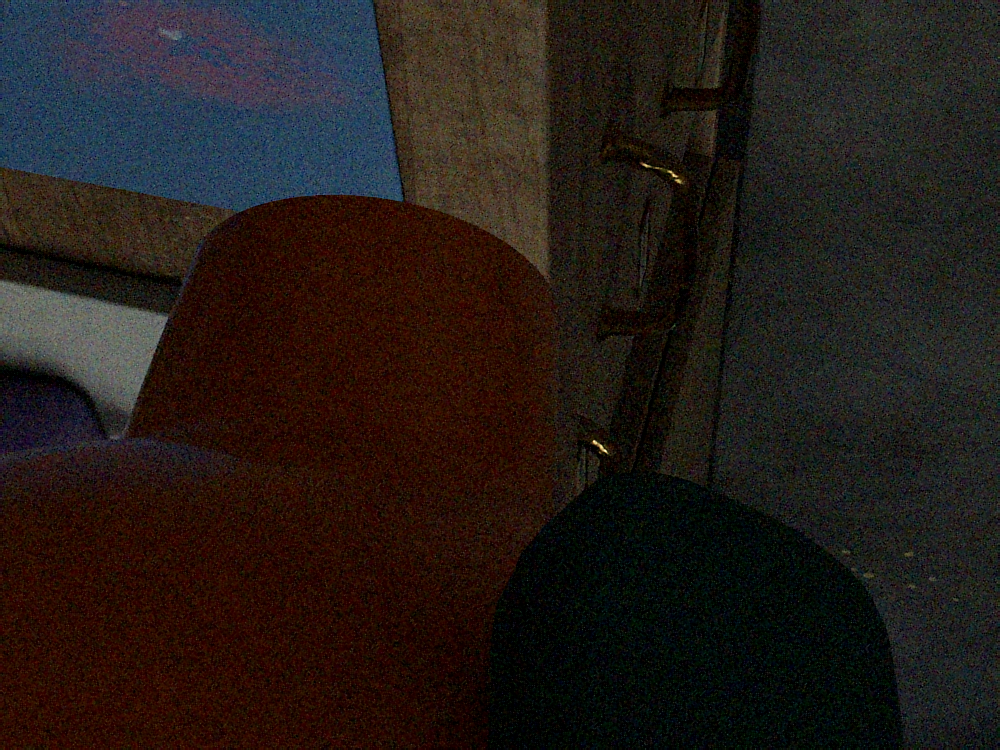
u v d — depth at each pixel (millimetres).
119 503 188
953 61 2130
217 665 172
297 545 185
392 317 245
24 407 831
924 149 2240
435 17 663
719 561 175
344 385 238
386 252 250
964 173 2260
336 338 242
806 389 2619
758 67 2180
